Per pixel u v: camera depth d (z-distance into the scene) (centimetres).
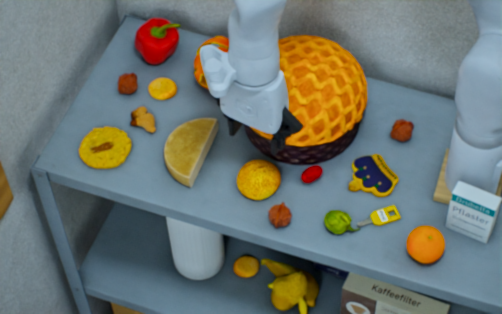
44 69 183.0
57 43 185.1
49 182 183.2
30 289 202.9
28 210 192.5
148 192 177.6
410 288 167.7
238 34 143.8
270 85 152.5
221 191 177.3
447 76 187.5
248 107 157.0
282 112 157.4
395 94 189.2
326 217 170.4
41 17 176.3
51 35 181.9
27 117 181.8
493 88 149.6
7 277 191.3
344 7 183.5
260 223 173.2
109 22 204.6
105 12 201.4
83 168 181.0
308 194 176.5
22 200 188.9
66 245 200.0
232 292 211.3
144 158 182.0
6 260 189.0
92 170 180.7
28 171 188.1
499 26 150.9
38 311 209.6
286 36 195.0
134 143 184.0
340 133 174.8
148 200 176.6
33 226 196.5
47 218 194.1
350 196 176.0
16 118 177.9
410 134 181.3
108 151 181.6
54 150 183.6
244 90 154.4
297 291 203.4
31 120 183.7
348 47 191.2
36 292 206.1
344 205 174.9
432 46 183.0
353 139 182.5
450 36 179.5
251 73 149.2
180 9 199.7
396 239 170.6
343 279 212.4
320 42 178.7
